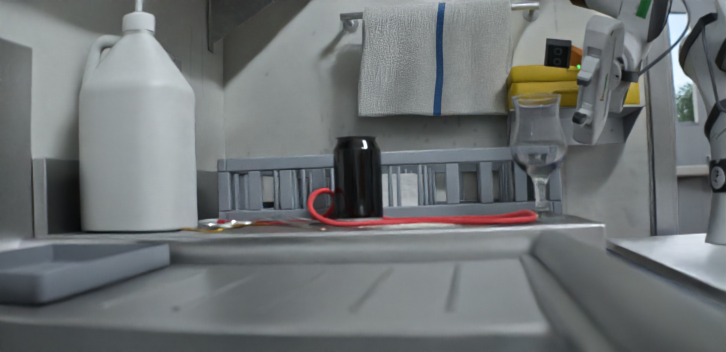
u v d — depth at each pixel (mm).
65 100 935
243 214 1029
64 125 931
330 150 1548
